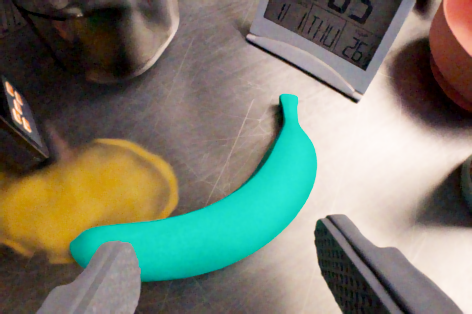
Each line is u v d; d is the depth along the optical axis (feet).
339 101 0.821
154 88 0.842
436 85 0.845
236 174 0.742
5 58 0.907
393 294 0.222
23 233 0.680
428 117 0.802
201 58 0.882
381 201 0.710
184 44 0.904
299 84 0.843
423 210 0.699
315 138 0.778
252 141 0.776
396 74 0.859
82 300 0.262
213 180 0.736
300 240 0.678
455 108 0.814
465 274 0.633
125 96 0.834
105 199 0.716
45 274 0.645
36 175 0.743
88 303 0.257
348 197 0.716
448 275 0.635
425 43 0.912
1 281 0.635
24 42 0.932
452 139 0.774
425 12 0.972
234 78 0.852
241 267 0.657
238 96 0.829
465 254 0.652
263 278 0.647
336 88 0.830
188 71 0.864
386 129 0.787
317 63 0.827
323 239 0.366
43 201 0.713
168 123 0.798
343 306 0.313
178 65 0.873
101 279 0.296
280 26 0.838
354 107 0.814
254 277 0.648
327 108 0.813
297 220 0.697
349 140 0.775
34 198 0.716
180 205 0.713
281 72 0.860
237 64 0.872
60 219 0.696
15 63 0.896
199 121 0.800
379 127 0.789
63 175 0.743
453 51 0.701
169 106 0.819
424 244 0.666
